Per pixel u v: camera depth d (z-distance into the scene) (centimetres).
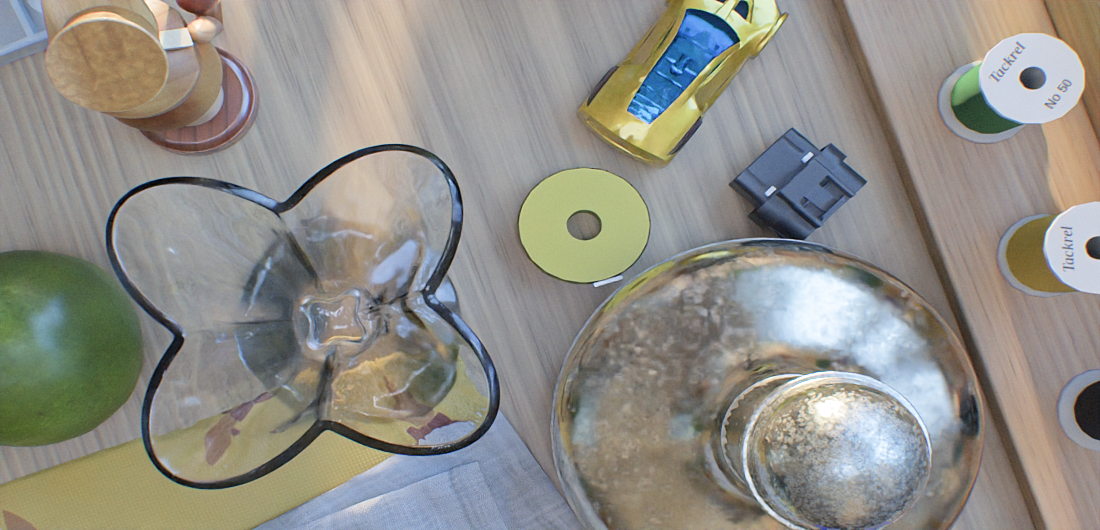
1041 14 58.2
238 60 58.9
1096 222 52.2
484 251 59.4
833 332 52.7
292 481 58.9
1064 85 52.4
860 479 40.1
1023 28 58.2
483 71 59.6
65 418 53.1
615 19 59.7
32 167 59.4
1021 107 52.3
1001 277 57.8
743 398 49.0
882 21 58.2
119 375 54.1
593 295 59.3
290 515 58.1
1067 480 57.5
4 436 53.4
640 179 59.5
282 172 59.4
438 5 59.7
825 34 59.8
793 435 40.7
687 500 52.4
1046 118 52.3
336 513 58.1
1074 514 57.5
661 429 52.5
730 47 57.9
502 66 59.6
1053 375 57.7
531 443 59.1
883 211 59.5
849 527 41.0
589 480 53.6
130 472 58.9
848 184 57.0
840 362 52.2
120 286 59.2
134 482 58.8
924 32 58.2
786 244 54.8
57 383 52.2
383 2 59.7
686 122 57.8
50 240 59.3
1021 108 52.3
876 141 59.6
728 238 59.4
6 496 58.8
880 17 58.2
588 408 53.6
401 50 59.6
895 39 58.2
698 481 52.0
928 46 58.2
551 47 59.7
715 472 51.4
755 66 59.7
